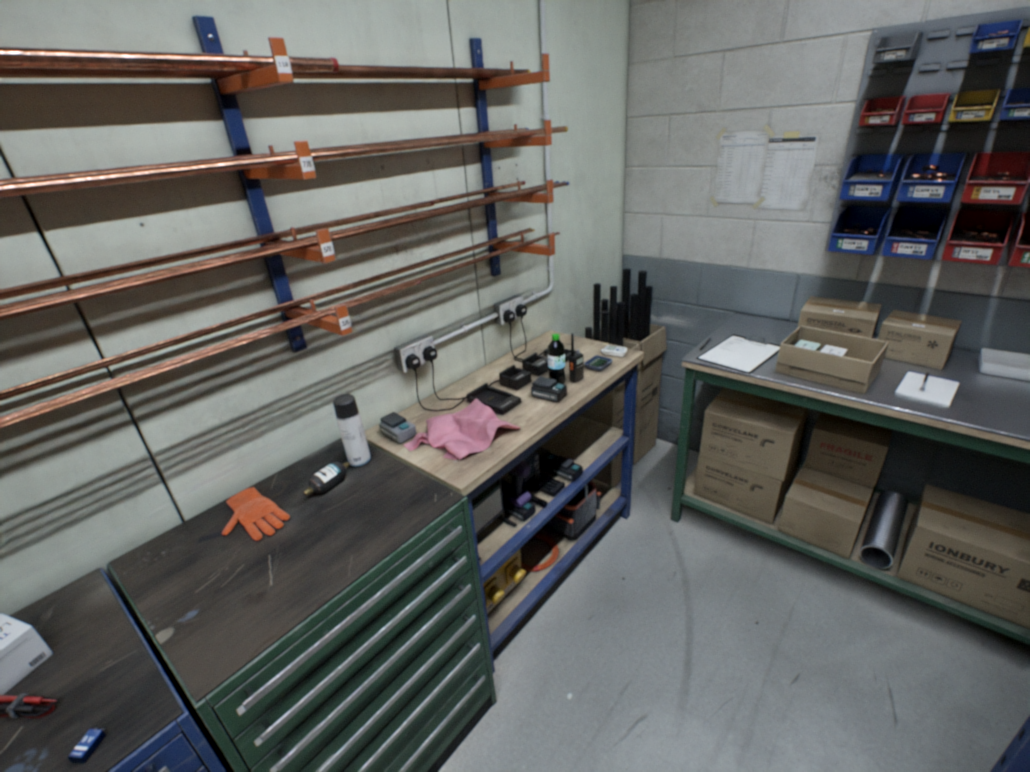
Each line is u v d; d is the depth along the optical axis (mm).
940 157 1812
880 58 1695
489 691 1738
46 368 1063
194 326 1259
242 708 983
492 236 1960
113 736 867
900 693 1732
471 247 1852
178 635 1037
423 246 1742
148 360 1202
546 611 2118
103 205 1067
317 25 1301
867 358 1906
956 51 1695
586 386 1913
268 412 1465
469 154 1795
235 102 1186
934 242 1735
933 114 1666
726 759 1594
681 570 2256
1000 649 1842
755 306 2461
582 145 2287
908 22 1748
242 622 1054
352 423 1446
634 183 2607
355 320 1610
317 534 1271
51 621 1091
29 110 951
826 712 1695
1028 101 1629
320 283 1487
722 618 2032
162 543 1282
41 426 1080
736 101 2171
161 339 1211
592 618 2073
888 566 1964
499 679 1874
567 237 2378
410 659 1353
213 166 998
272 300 1391
